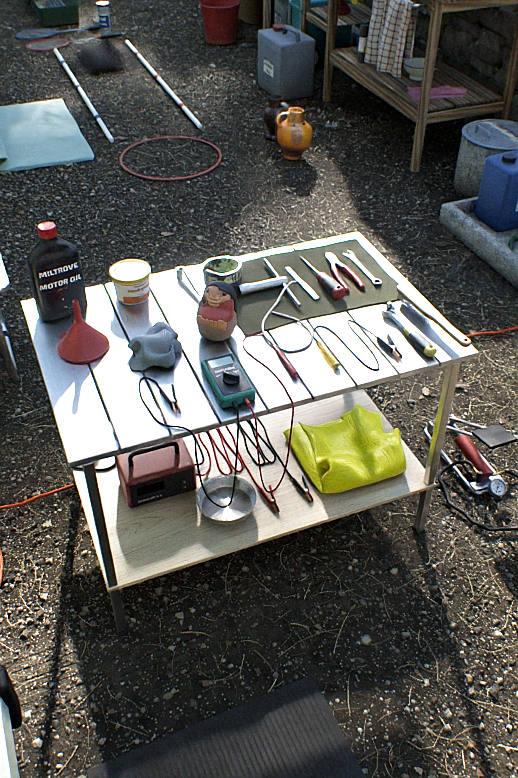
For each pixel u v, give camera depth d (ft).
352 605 6.444
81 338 5.489
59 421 5.054
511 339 9.256
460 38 13.894
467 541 6.953
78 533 7.024
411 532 7.034
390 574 6.686
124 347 5.657
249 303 6.076
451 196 12.061
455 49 14.098
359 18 14.756
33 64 16.733
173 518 6.285
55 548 6.900
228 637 6.198
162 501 6.422
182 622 6.307
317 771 5.388
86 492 6.496
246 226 11.355
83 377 5.396
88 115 14.485
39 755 5.508
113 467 6.716
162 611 6.401
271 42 14.632
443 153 13.274
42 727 5.662
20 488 7.438
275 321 5.894
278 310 6.002
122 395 5.251
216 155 13.202
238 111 14.724
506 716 5.736
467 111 12.339
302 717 5.681
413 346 5.672
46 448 7.847
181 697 5.831
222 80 16.004
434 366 5.531
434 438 6.237
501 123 11.950
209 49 17.525
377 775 5.405
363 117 14.510
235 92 15.482
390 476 6.541
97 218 11.478
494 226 10.841
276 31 14.925
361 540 6.965
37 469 7.627
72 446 4.879
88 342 5.507
